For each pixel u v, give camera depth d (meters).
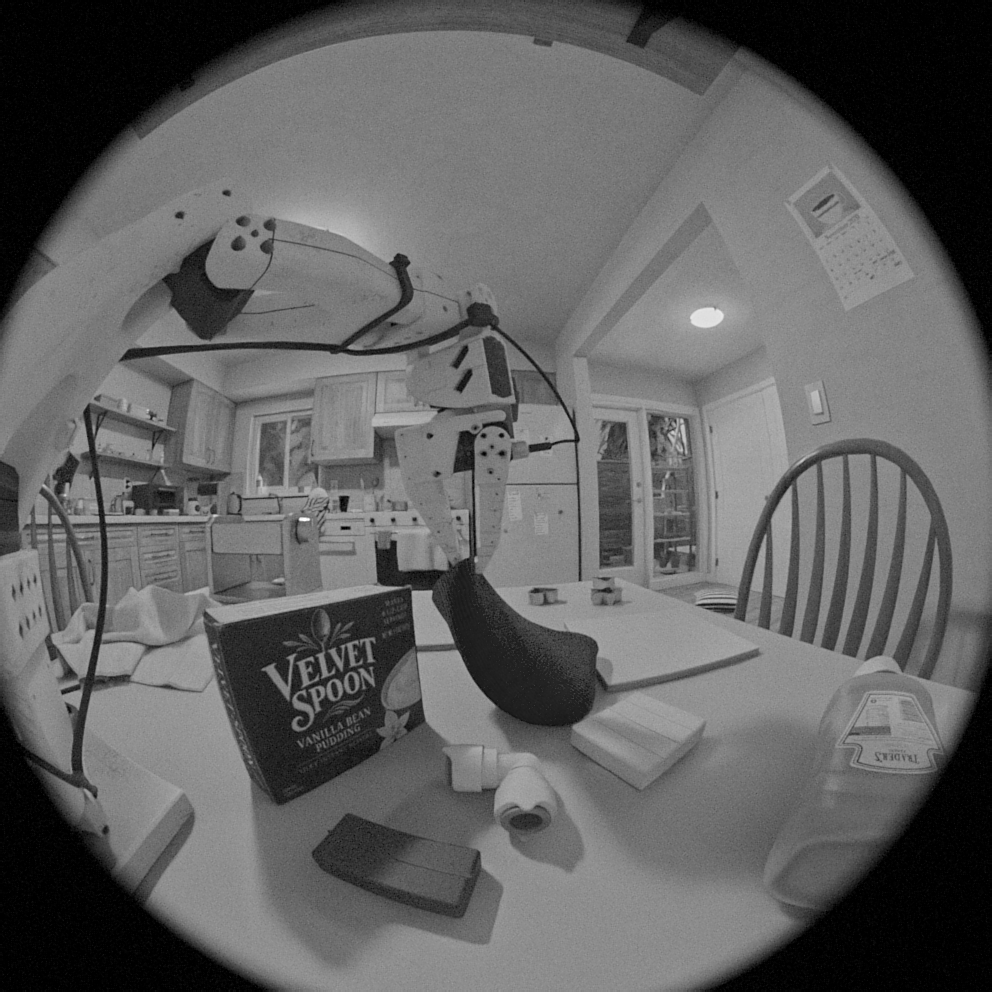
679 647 0.239
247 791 0.083
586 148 0.769
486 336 0.166
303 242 0.071
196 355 1.897
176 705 0.123
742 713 0.133
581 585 0.554
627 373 3.283
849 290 0.315
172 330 1.492
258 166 0.606
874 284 0.224
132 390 1.396
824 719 0.070
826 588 0.538
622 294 1.529
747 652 0.199
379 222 1.241
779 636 0.216
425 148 0.790
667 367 3.101
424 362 0.181
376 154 0.776
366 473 2.935
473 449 0.187
